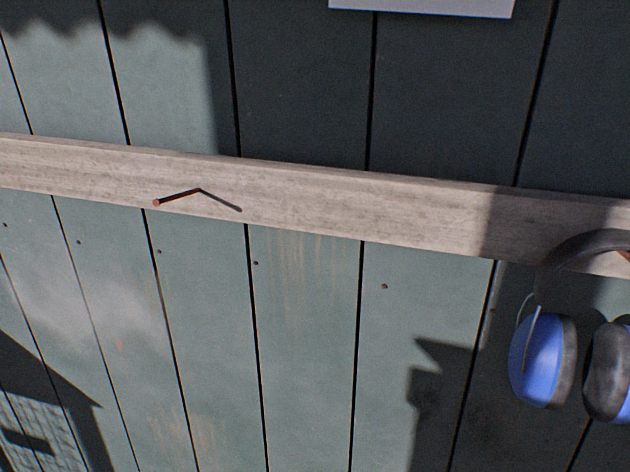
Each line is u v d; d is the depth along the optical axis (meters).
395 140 0.482
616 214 0.400
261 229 0.587
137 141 0.575
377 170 0.504
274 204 0.496
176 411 0.839
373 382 0.662
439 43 0.426
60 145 0.543
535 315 0.422
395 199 0.453
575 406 0.580
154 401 0.843
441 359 0.606
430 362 0.614
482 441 0.656
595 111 0.416
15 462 1.154
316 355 0.668
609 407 0.416
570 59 0.402
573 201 0.408
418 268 0.549
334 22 0.443
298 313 0.638
